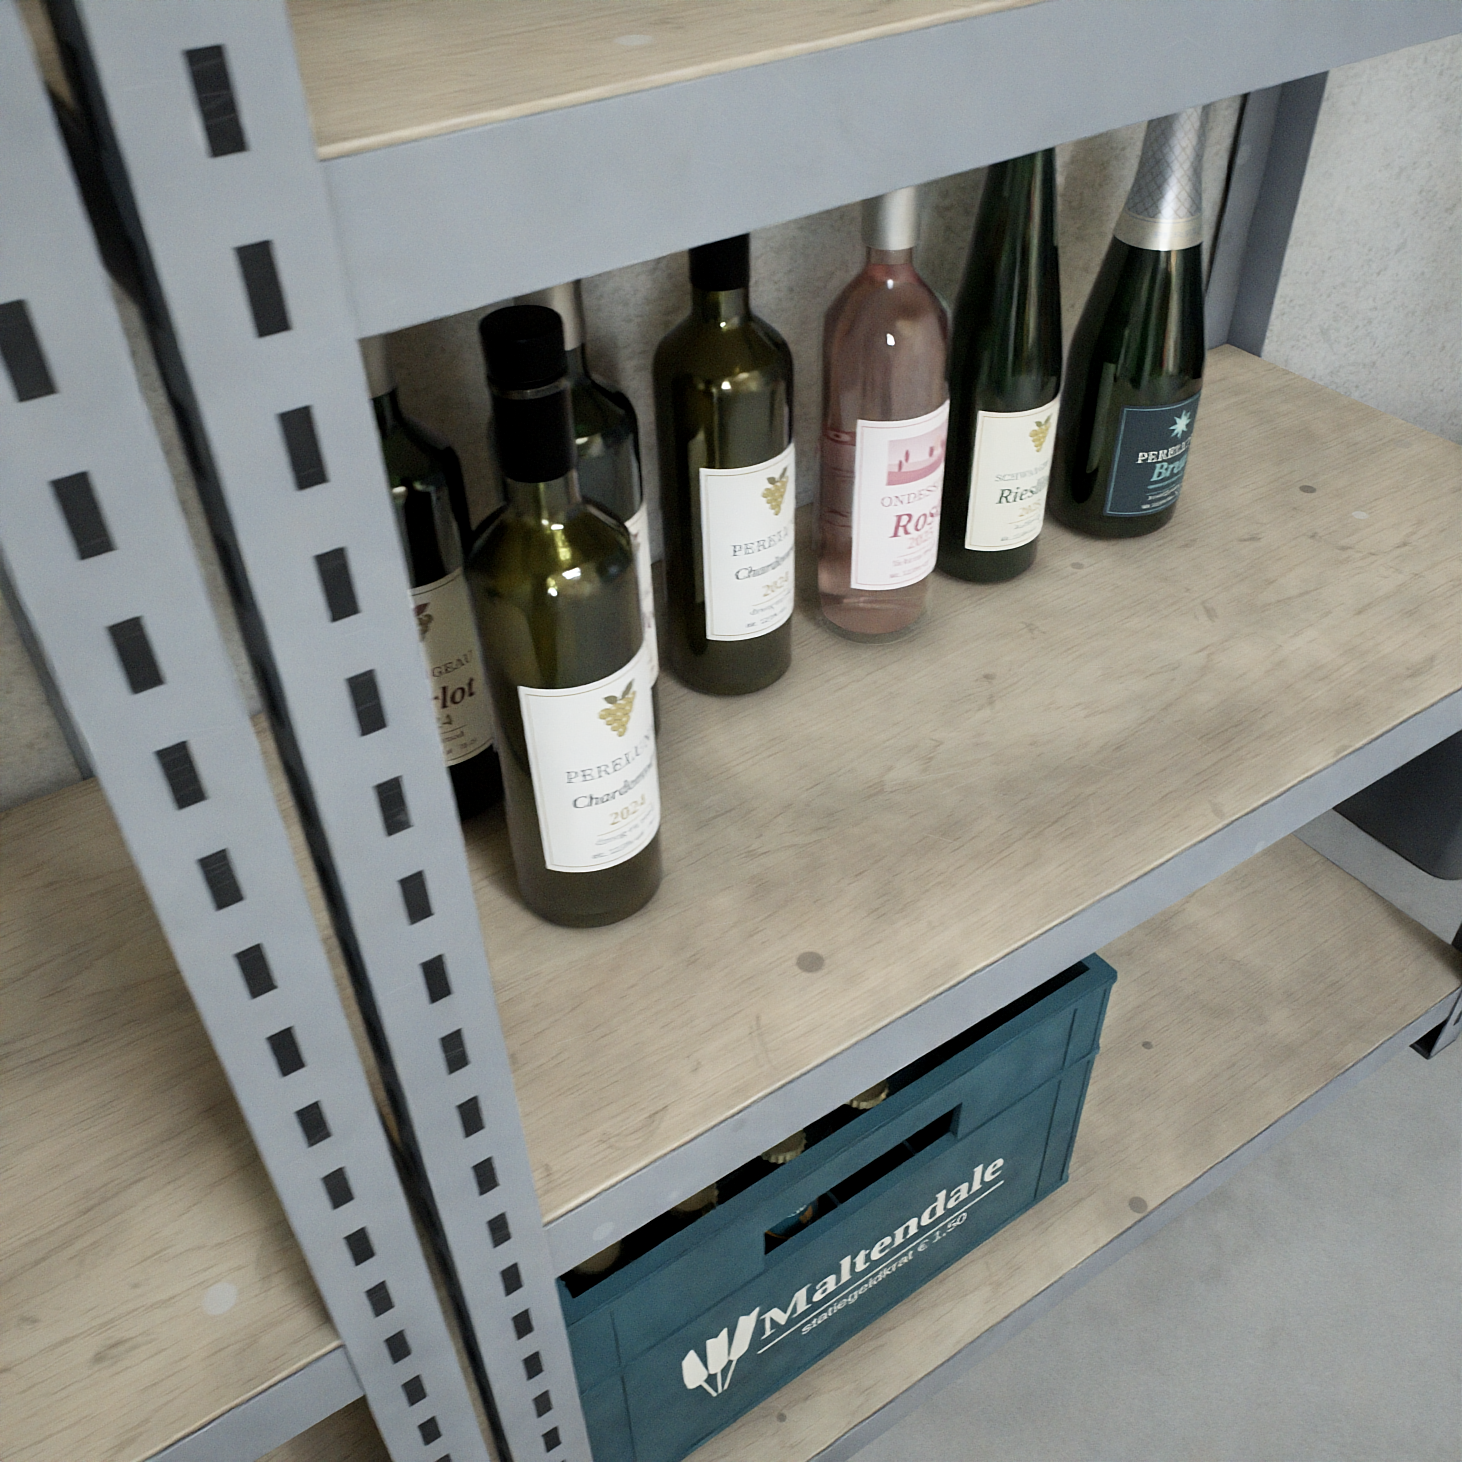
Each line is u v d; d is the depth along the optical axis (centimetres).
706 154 34.1
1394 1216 111.9
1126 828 72.8
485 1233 53.7
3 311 27.0
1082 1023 88.9
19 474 28.8
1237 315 114.7
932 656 84.6
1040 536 94.4
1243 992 117.2
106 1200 57.9
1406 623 85.6
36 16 38.9
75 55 26.8
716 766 77.5
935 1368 94.2
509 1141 51.4
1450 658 82.9
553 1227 56.8
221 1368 52.3
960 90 37.4
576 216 33.0
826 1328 91.4
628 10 37.3
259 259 29.2
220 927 38.3
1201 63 41.9
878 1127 79.6
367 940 41.7
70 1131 60.5
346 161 29.4
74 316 27.8
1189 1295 107.4
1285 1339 104.6
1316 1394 101.4
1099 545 93.4
